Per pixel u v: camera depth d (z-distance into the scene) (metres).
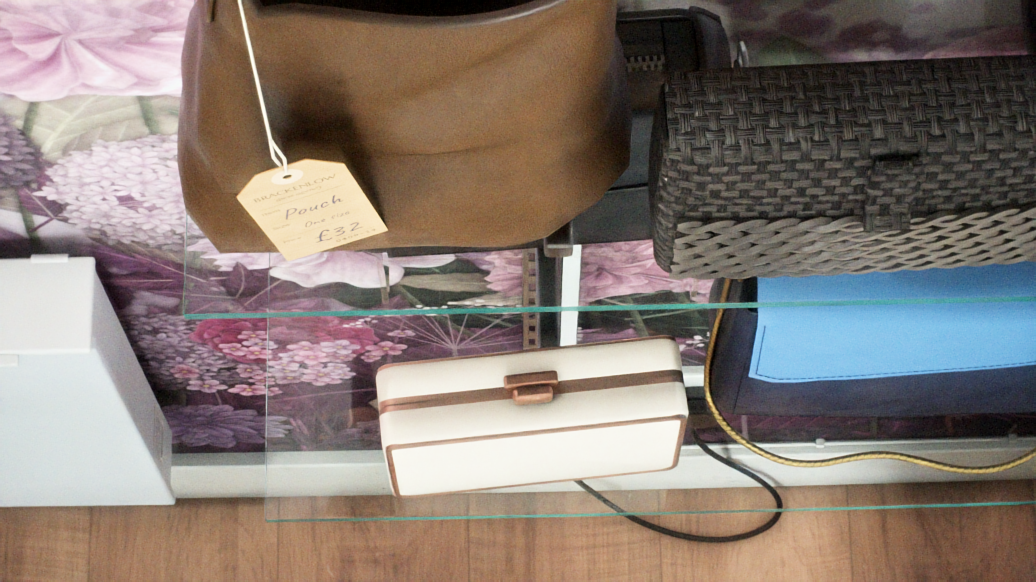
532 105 0.956
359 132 0.970
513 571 2.357
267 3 1.079
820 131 0.950
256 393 2.118
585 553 2.363
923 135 0.951
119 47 1.470
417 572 2.357
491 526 2.373
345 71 0.942
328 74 0.941
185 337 1.975
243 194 0.935
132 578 2.356
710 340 1.353
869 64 0.963
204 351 2.009
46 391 1.819
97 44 1.465
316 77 0.941
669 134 0.950
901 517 2.373
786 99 0.954
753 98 0.955
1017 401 1.367
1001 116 0.952
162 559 2.362
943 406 1.373
